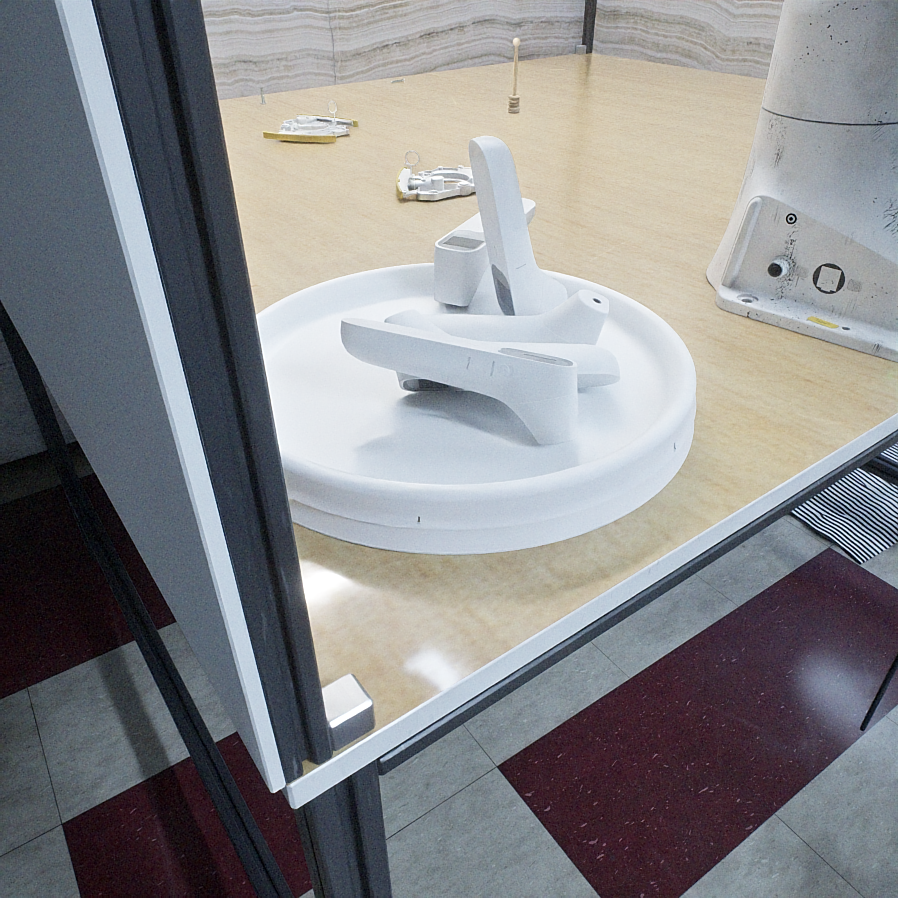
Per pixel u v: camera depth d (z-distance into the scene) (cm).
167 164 15.1
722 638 142.6
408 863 109.2
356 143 108.7
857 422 47.0
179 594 29.3
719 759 122.0
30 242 29.2
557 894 105.4
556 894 105.4
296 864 109.3
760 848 110.3
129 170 14.8
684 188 88.4
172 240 15.9
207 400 18.2
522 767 121.3
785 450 44.6
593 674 136.1
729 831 112.4
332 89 144.8
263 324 52.3
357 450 42.4
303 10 138.7
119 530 170.4
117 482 34.2
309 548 38.1
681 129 113.4
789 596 151.2
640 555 37.4
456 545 37.3
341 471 37.5
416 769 121.3
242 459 20.1
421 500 36.2
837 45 50.7
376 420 45.0
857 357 53.9
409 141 109.3
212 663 28.2
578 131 113.1
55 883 107.5
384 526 37.3
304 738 27.6
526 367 39.7
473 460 41.5
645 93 137.4
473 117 122.3
